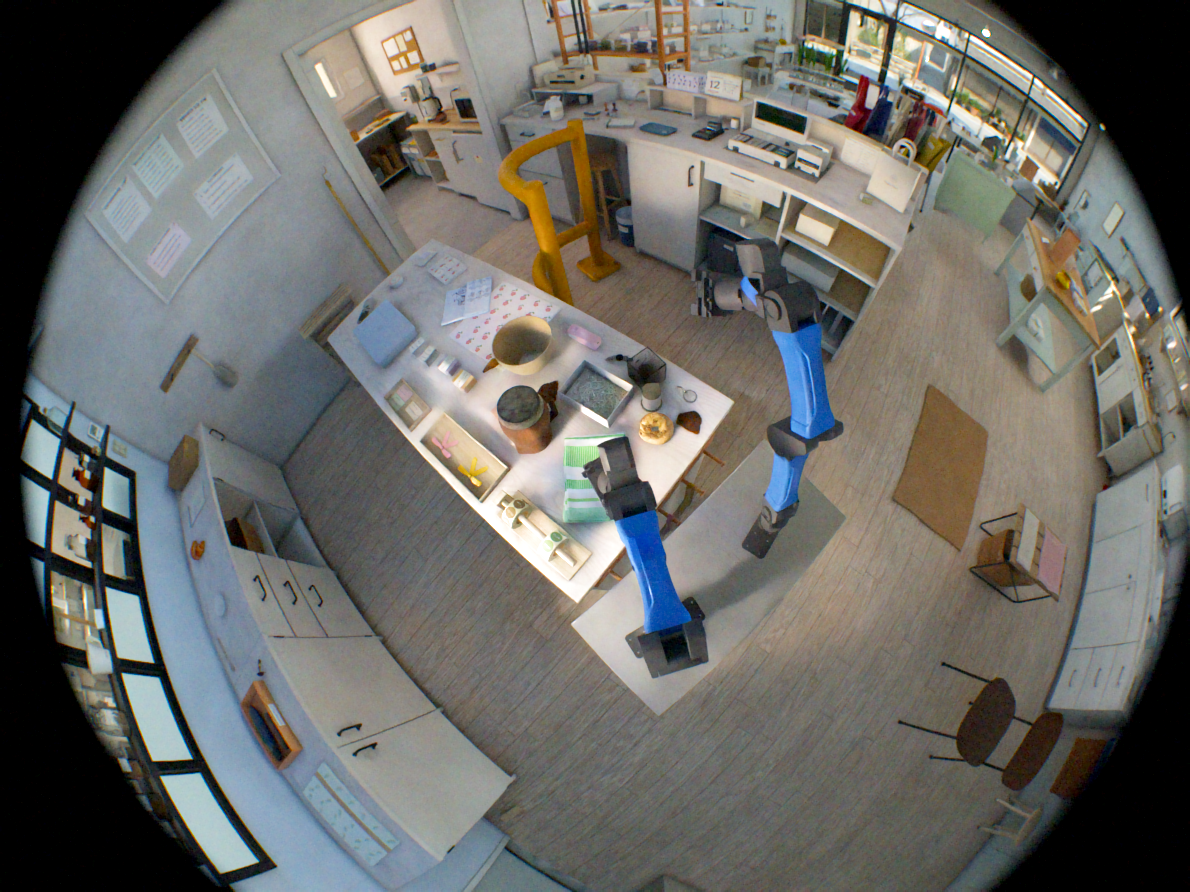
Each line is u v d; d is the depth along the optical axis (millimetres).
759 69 3677
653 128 1572
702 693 1426
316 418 2213
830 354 1983
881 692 1275
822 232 1450
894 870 696
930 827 786
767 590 884
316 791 626
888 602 1445
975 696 1104
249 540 1317
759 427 1864
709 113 1628
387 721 1076
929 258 2258
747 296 563
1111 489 1011
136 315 720
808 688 1360
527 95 1888
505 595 1683
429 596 1707
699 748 1320
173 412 1165
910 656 1313
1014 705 719
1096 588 868
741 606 878
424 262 1426
